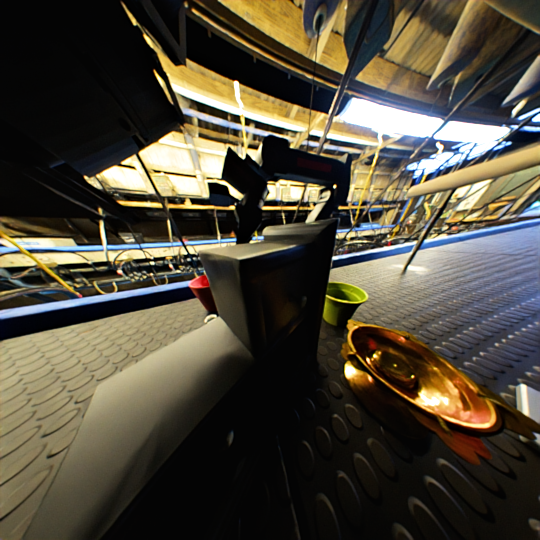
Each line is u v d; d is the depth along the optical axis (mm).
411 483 120
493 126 2329
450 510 114
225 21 978
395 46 2029
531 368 203
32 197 93
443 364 137
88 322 339
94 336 292
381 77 2137
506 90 3113
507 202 3273
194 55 976
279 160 277
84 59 87
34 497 133
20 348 284
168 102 112
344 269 610
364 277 508
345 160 329
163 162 1927
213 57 984
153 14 99
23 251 1001
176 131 2451
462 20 608
